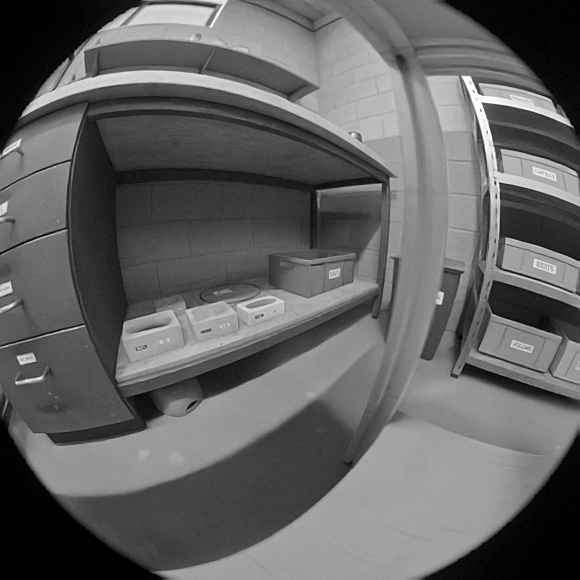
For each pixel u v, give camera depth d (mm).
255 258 1217
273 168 895
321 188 1243
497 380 444
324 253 1192
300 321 671
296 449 385
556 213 235
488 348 472
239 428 442
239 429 439
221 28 414
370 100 887
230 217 1041
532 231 415
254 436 421
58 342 172
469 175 633
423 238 179
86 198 244
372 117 937
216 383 614
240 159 728
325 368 717
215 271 1057
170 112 248
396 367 229
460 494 72
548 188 156
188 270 948
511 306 528
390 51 89
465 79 207
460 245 785
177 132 393
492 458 94
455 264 619
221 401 535
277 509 217
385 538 58
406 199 174
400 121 145
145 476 211
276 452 375
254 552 53
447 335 862
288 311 710
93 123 156
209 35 417
